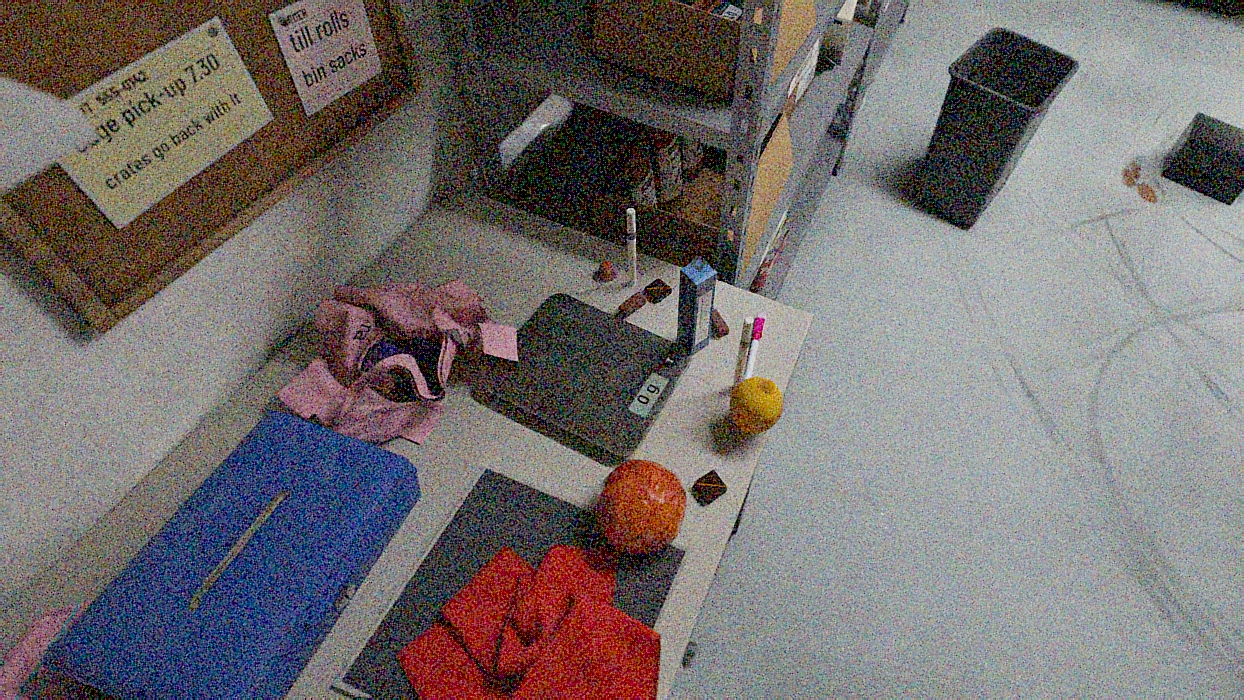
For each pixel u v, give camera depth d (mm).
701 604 697
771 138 1275
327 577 603
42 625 598
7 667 559
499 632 649
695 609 692
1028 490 1641
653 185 1197
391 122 901
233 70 658
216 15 628
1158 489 1685
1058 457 1712
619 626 661
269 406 782
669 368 860
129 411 686
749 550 1466
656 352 874
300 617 582
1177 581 1533
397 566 686
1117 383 1893
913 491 1604
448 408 807
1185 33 3448
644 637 658
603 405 814
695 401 853
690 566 720
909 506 1577
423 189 1009
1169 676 1397
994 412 1780
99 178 578
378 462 671
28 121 291
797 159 1508
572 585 683
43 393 604
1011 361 1900
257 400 785
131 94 580
